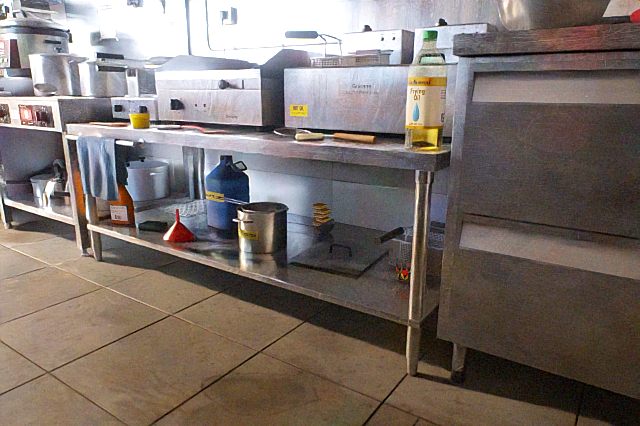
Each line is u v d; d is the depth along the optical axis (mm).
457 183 1051
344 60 1678
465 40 941
